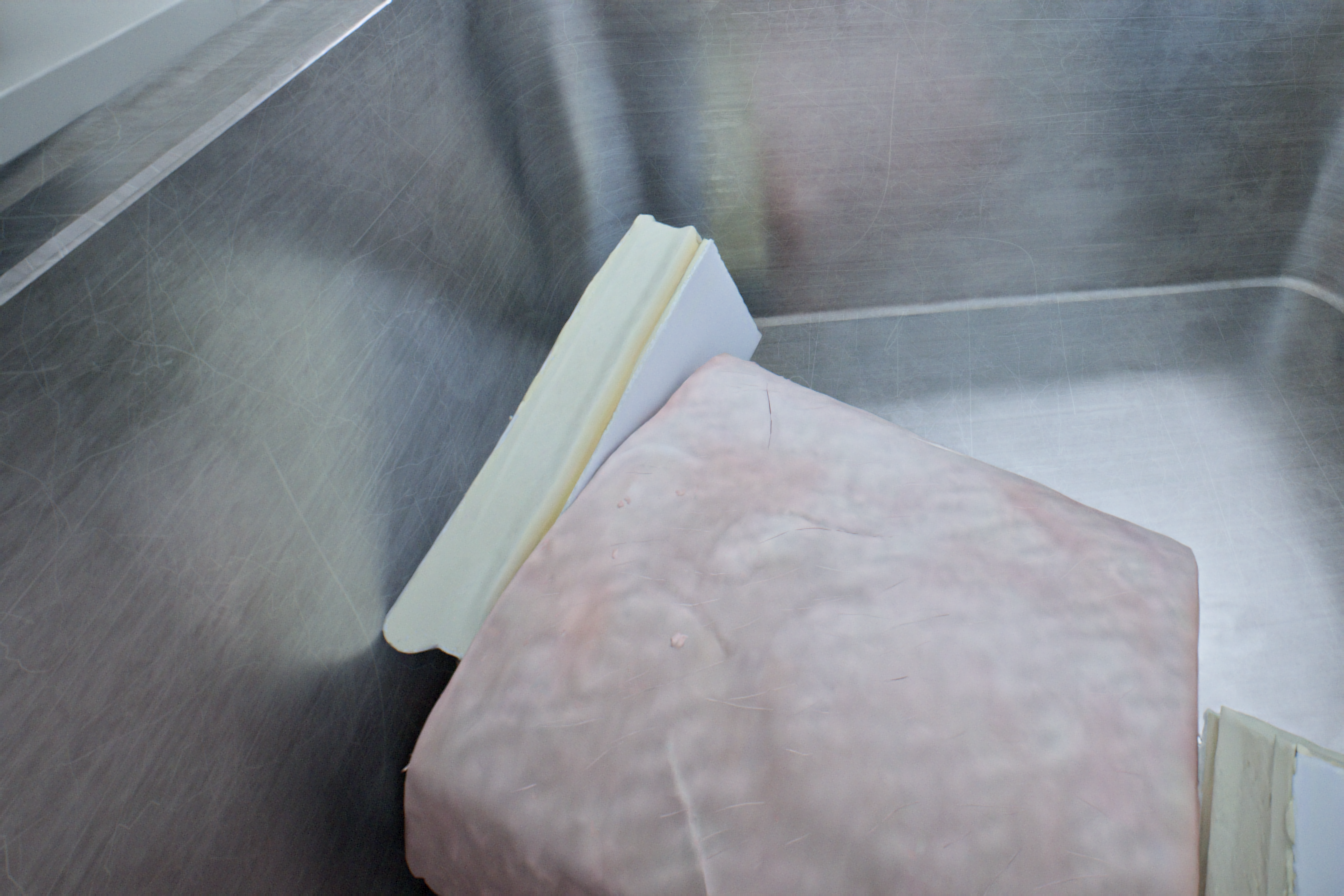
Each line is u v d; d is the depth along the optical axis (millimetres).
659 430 317
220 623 199
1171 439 441
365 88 273
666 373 342
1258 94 489
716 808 217
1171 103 483
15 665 152
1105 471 422
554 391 307
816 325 509
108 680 170
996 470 335
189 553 191
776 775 220
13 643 152
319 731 229
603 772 224
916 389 466
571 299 439
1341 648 349
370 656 254
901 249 503
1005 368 482
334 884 230
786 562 271
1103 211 512
